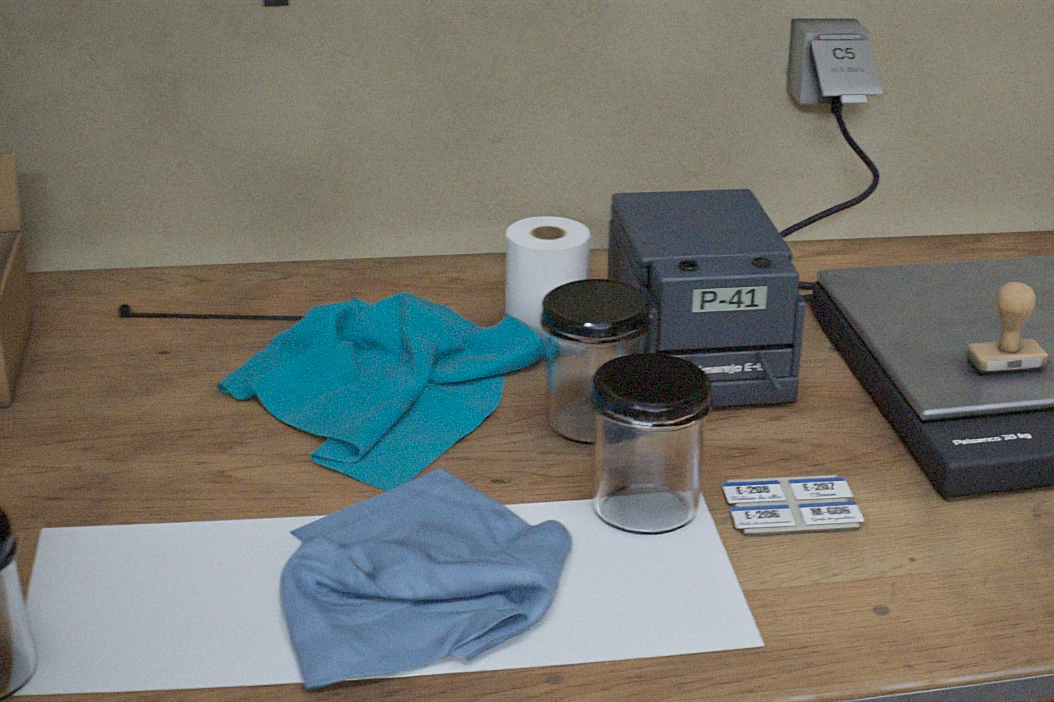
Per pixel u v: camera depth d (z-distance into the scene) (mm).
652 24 1541
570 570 1121
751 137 1613
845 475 1257
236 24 1455
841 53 1520
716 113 1594
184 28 1446
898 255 1646
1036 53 1640
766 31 1569
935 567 1147
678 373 1160
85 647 1002
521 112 1551
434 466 1237
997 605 1107
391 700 983
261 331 1422
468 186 1571
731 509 1197
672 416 1118
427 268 1560
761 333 1312
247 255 1552
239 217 1534
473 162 1562
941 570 1144
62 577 1068
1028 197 1710
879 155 1651
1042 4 1618
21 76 1429
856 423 1331
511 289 1395
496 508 1182
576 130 1571
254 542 1126
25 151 1459
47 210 1488
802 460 1274
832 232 1677
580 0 1516
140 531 1127
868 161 1569
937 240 1686
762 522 1183
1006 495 1239
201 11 1442
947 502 1227
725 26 1558
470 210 1582
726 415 1333
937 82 1630
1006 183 1697
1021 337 1383
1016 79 1647
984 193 1696
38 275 1499
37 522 1128
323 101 1504
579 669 1024
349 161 1534
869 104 1625
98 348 1374
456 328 1440
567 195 1597
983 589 1124
